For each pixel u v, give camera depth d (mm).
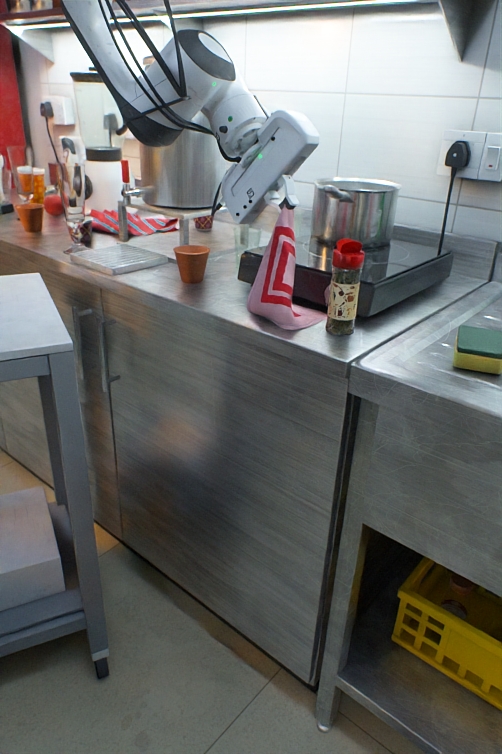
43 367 886
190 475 1156
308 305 984
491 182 1104
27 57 1964
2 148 2031
